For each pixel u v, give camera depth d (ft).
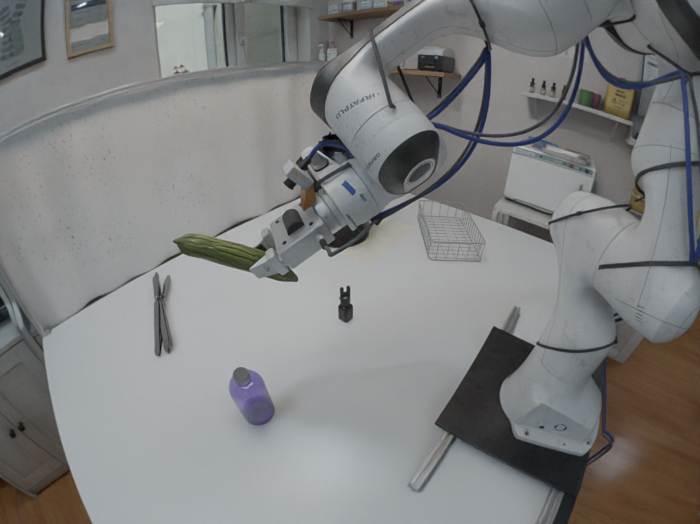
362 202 1.279
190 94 2.534
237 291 2.640
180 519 1.093
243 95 2.997
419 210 3.967
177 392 1.763
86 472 1.155
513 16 0.659
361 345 2.158
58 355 1.852
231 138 3.153
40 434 2.263
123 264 2.650
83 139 1.894
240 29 4.241
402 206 1.434
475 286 2.681
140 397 1.688
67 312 2.211
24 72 1.789
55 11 1.682
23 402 2.060
